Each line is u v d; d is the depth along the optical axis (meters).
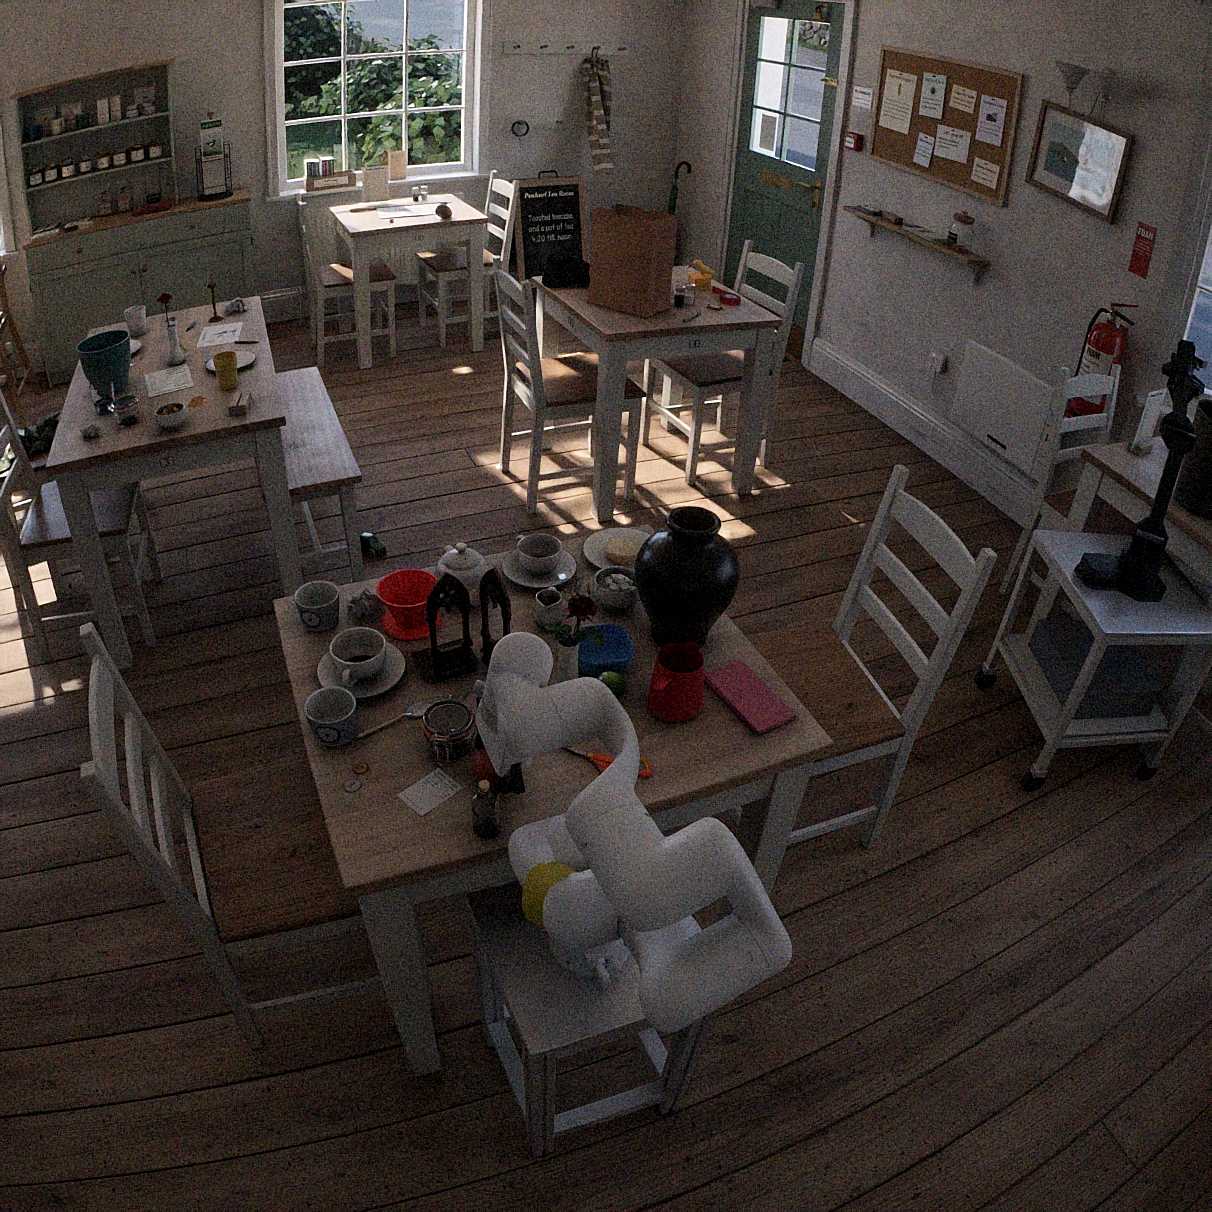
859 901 2.046
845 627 2.137
